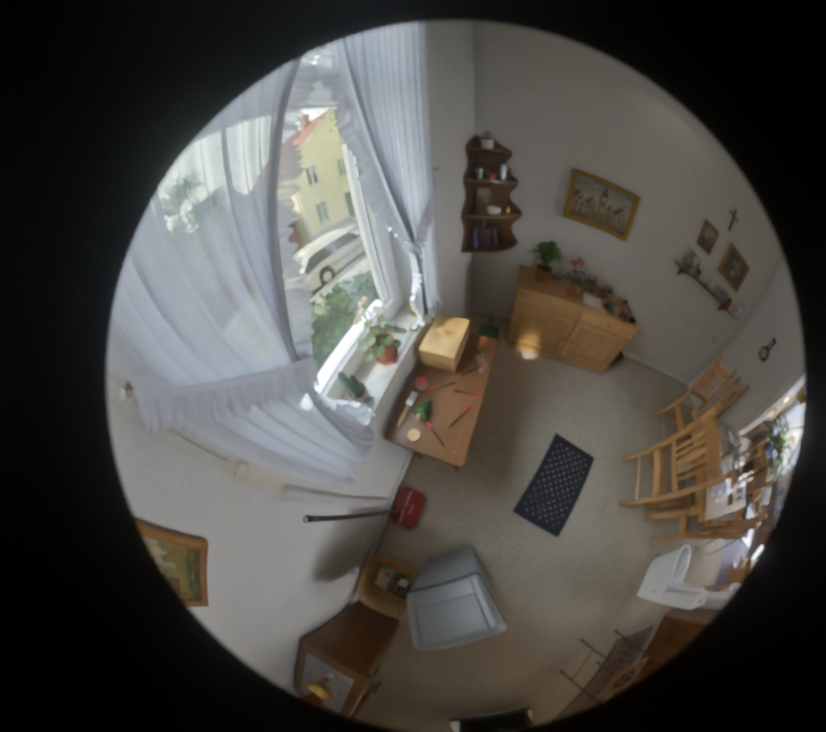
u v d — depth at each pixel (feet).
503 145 2.714
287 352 0.968
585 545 3.291
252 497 0.863
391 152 1.081
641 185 1.919
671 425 4.708
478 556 3.492
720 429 2.043
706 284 2.313
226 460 0.665
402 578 3.081
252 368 0.739
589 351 5.584
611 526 3.421
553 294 4.679
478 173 3.117
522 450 4.920
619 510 3.624
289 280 0.930
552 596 2.607
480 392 3.448
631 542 2.953
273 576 0.788
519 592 2.830
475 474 4.638
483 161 3.232
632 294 4.607
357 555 2.724
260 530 0.856
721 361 3.249
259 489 0.953
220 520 0.479
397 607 2.610
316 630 0.968
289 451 1.181
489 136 2.422
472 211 4.096
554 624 2.017
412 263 2.590
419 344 3.824
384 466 3.479
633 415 5.182
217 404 0.530
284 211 0.659
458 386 3.522
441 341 3.511
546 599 2.584
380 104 0.550
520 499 4.199
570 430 5.127
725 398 2.354
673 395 5.432
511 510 4.092
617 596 2.007
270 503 1.048
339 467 1.813
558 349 6.056
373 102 0.487
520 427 5.273
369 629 1.656
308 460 1.409
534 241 4.843
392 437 3.031
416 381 3.429
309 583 1.304
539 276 4.840
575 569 2.951
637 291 4.424
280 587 0.804
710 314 2.901
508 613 2.484
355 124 0.620
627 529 3.230
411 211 1.940
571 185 2.955
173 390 0.244
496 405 5.661
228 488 0.647
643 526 3.113
